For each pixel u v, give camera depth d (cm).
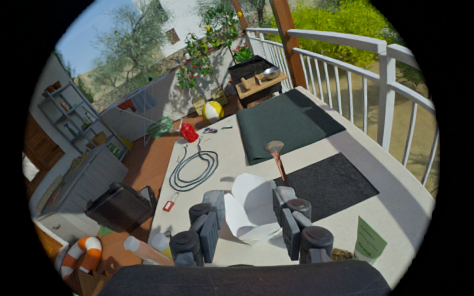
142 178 254.1
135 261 148.5
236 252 46.8
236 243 48.7
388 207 38.3
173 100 350.5
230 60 315.7
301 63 128.3
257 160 68.7
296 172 57.5
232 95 350.2
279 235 44.2
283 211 9.1
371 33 194.9
